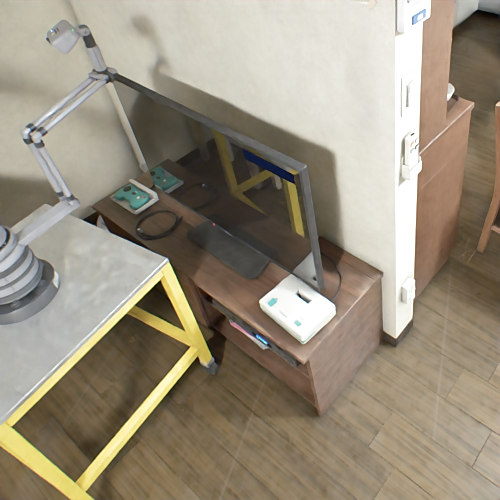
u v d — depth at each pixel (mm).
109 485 1713
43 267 1506
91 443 1819
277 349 1754
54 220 1460
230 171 1575
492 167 2913
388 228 1638
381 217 1628
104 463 1581
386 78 1279
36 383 1278
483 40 4131
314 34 1351
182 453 1784
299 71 1475
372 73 1299
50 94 2245
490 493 1661
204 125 1511
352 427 1834
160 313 2228
